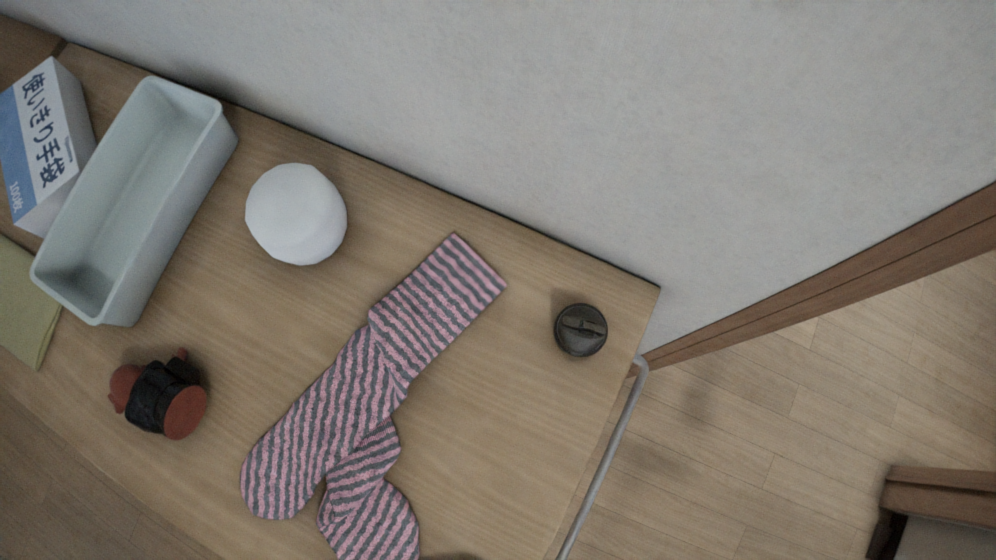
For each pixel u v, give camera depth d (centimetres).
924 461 137.9
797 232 35.9
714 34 23.8
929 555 113.5
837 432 140.9
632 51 27.7
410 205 60.4
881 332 147.7
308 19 38.5
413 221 59.9
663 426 142.4
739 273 46.5
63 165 54.9
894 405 142.3
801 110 25.3
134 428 54.5
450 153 51.2
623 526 136.3
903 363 145.3
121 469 53.3
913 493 123.0
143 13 48.9
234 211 60.5
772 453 140.1
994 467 136.4
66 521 134.9
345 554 50.6
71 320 57.4
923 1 16.2
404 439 54.4
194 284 58.4
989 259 153.1
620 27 26.4
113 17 53.0
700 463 139.9
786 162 29.8
